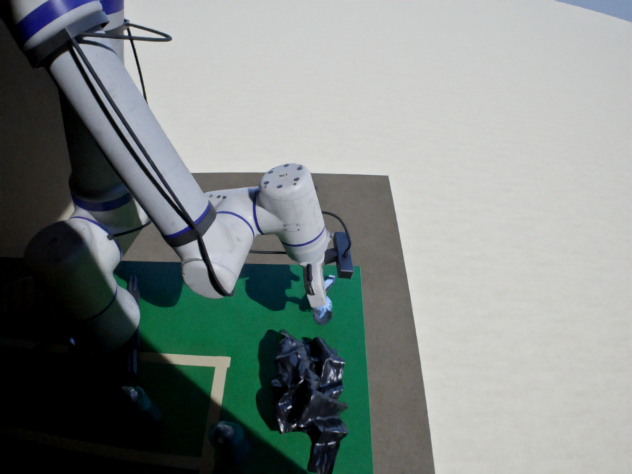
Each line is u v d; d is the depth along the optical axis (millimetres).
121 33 562
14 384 762
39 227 2124
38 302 933
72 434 697
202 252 622
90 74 426
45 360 821
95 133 475
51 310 934
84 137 635
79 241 689
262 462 697
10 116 1757
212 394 798
